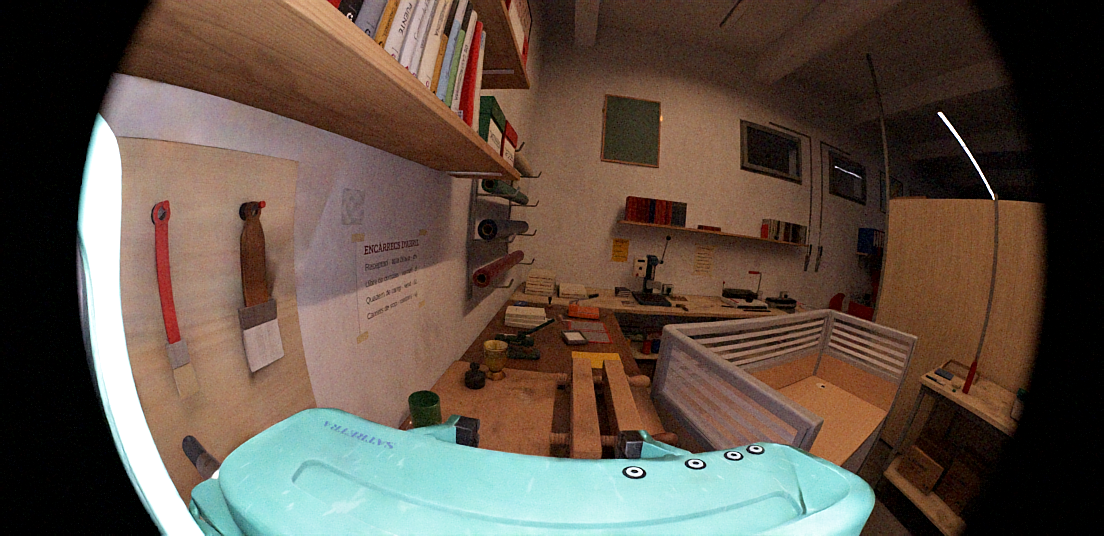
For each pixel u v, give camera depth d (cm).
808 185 255.2
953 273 76.0
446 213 93.2
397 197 62.5
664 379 89.1
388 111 30.2
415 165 68.8
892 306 141.1
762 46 210.7
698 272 268.9
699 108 252.3
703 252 266.8
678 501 6.2
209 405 12.9
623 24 237.3
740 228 263.3
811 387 109.2
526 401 84.1
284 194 27.4
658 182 261.6
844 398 91.7
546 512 5.9
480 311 143.7
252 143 21.6
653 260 236.9
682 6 190.7
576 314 179.2
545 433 69.6
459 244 108.3
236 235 19.9
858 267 261.8
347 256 46.4
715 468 7.8
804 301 268.7
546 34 248.5
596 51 249.4
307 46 12.9
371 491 5.2
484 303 150.4
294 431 5.9
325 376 39.0
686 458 8.8
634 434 13.1
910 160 233.7
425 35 26.9
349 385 45.7
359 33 15.3
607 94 252.5
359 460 6.1
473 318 132.4
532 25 181.6
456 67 37.6
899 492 55.0
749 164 253.4
